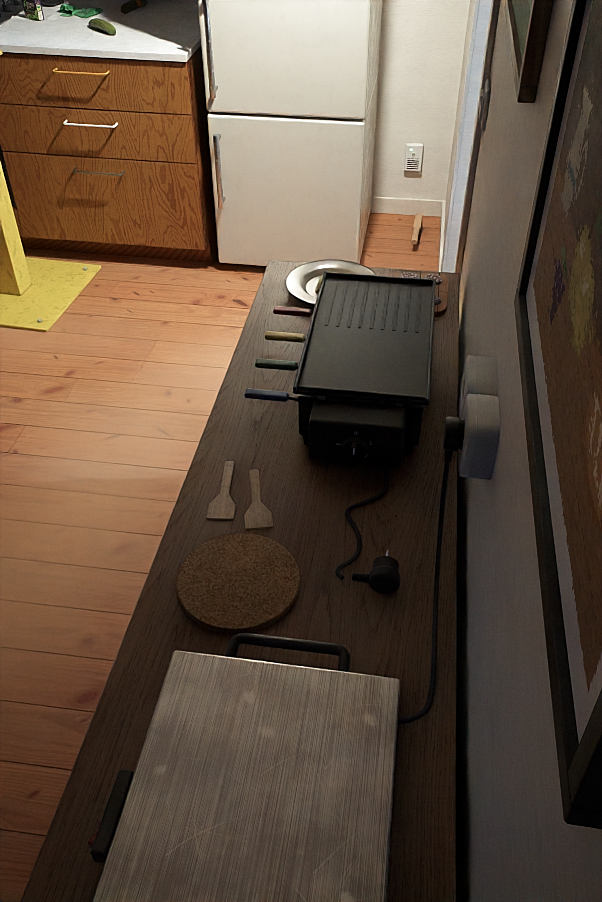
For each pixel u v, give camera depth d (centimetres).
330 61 287.3
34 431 265.9
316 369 132.6
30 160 326.7
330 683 96.0
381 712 93.1
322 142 306.0
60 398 279.6
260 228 332.3
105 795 89.3
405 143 371.1
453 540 118.1
